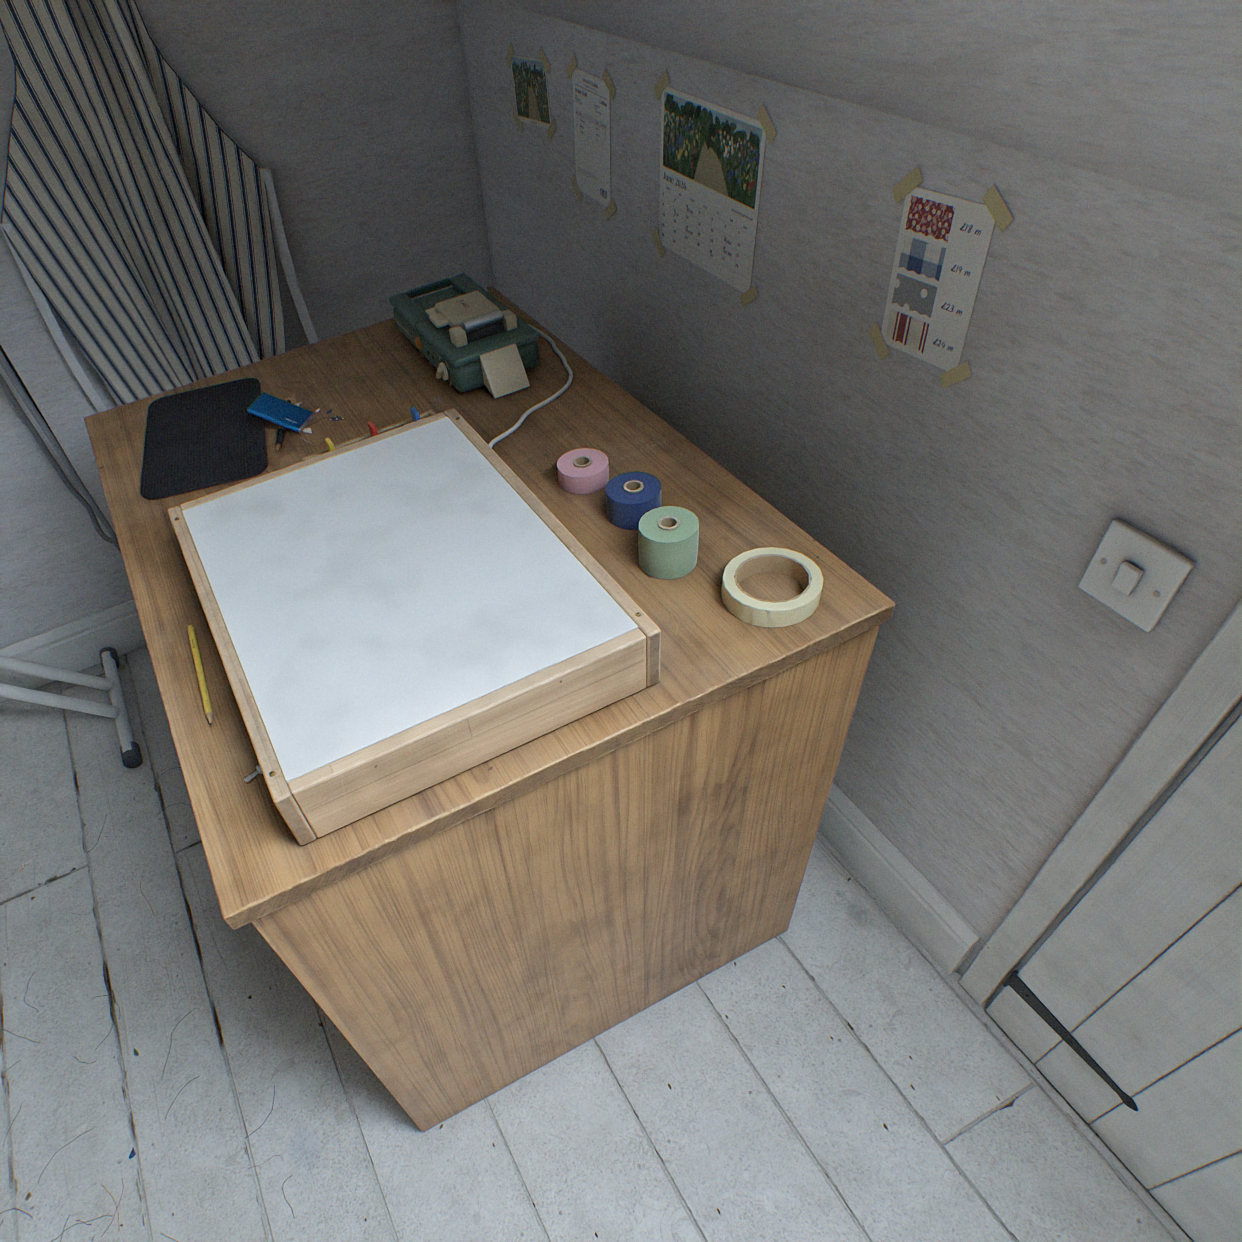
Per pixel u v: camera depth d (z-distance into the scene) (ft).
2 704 6.771
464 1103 4.297
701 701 2.654
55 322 5.150
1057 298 2.526
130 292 5.157
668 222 4.093
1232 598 2.431
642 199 4.215
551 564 2.728
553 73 4.462
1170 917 3.047
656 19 3.431
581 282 5.138
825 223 3.215
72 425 5.708
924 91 2.537
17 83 4.349
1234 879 2.748
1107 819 3.121
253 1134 4.410
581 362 4.082
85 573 6.451
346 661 2.538
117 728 6.267
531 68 4.628
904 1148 4.040
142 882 5.510
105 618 6.731
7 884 5.618
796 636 2.743
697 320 4.222
